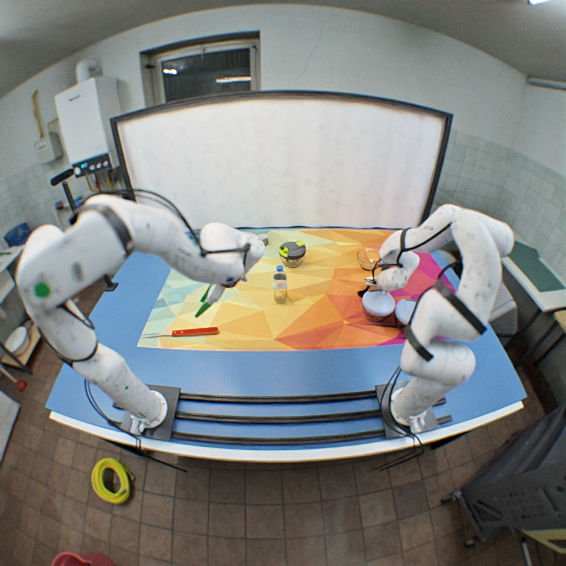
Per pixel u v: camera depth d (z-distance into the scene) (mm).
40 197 1625
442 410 640
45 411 1199
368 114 1042
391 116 1044
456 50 1045
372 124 1075
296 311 983
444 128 1031
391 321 933
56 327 307
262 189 1335
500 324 1007
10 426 966
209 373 774
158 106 940
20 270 198
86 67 913
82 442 1109
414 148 1153
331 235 1425
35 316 277
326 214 1452
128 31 904
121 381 460
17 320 1649
